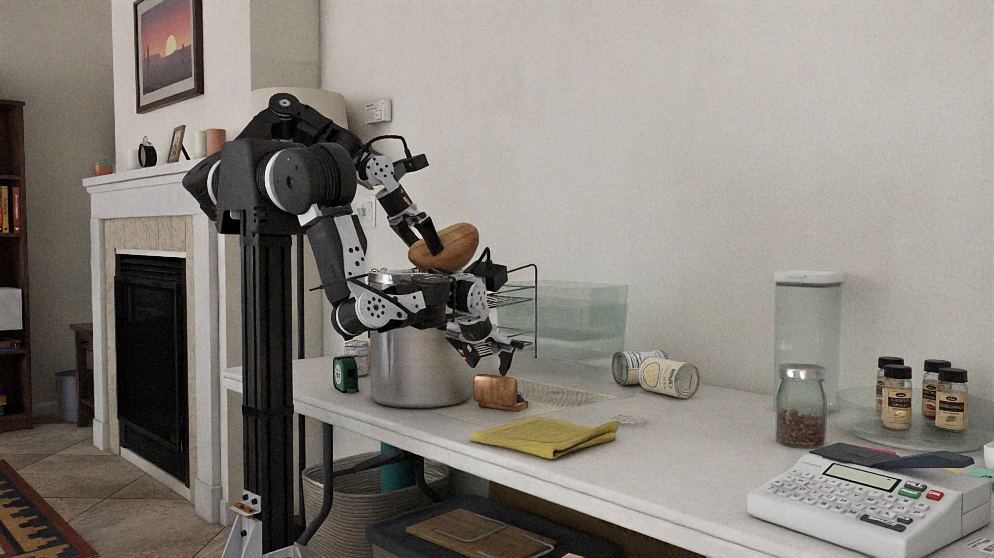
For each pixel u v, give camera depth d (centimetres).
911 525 83.3
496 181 234.1
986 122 138.9
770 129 168.8
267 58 292.6
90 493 326.5
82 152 473.5
